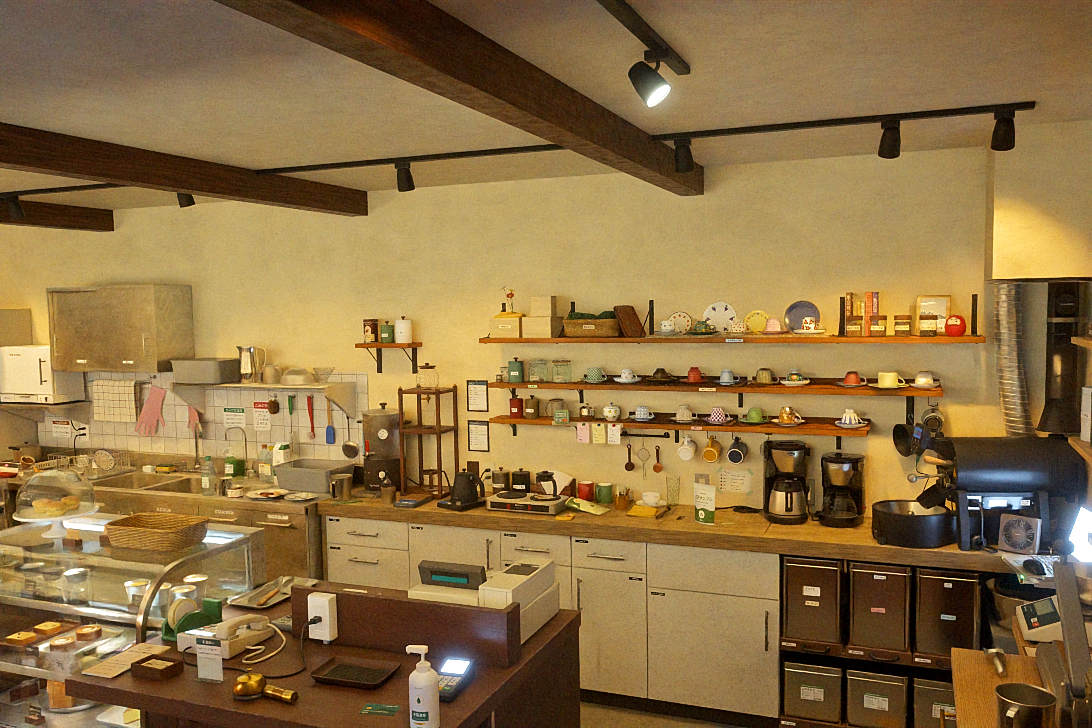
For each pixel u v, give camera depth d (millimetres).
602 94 2717
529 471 4694
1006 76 2585
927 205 3893
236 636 2483
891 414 4015
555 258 4546
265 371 5032
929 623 3574
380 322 4955
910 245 3931
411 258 4851
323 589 2563
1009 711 1830
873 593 3644
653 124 3196
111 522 2969
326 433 5107
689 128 3283
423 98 2727
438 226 4776
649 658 4021
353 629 2529
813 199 4065
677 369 4359
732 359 4257
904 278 3950
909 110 3035
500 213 4638
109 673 2363
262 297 5236
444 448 4870
